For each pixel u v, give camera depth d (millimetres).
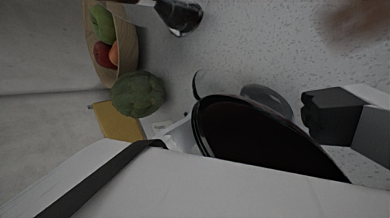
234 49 137
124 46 196
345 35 86
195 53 174
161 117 280
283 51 110
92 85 641
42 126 488
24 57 363
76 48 410
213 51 155
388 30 75
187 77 195
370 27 79
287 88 115
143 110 188
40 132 478
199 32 161
